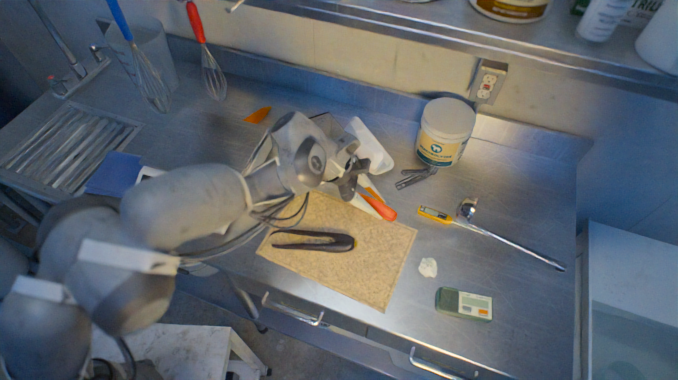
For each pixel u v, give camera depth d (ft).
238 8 3.812
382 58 3.670
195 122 3.590
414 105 3.890
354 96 4.092
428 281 3.039
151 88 3.786
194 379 3.140
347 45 3.697
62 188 3.545
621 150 3.498
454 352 2.728
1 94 4.404
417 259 3.149
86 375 2.123
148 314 1.566
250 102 4.230
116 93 4.307
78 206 1.654
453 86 3.628
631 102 3.108
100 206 1.723
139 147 3.836
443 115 3.436
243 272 3.071
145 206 1.568
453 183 3.604
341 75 4.023
